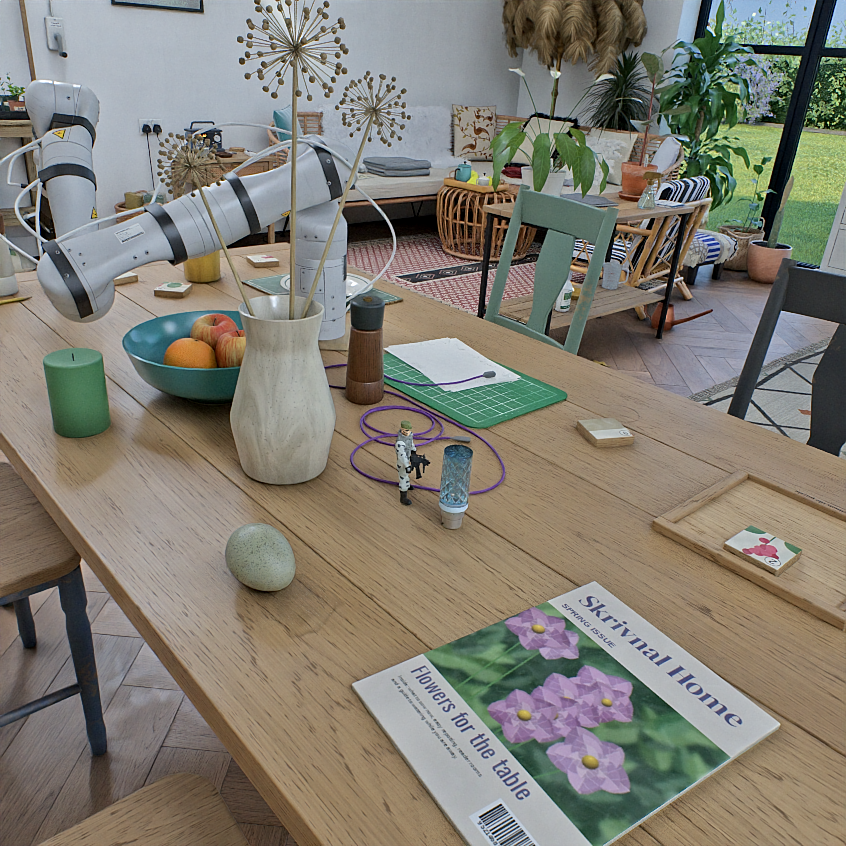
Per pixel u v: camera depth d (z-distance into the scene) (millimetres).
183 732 1478
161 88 4625
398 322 1474
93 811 1316
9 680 1567
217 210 1115
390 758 561
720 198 5362
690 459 1030
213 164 4562
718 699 628
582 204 1885
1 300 1439
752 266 5045
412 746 565
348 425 1055
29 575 1177
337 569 763
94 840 796
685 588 770
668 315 3947
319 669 637
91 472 898
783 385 3363
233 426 880
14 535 1264
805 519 898
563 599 732
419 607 717
